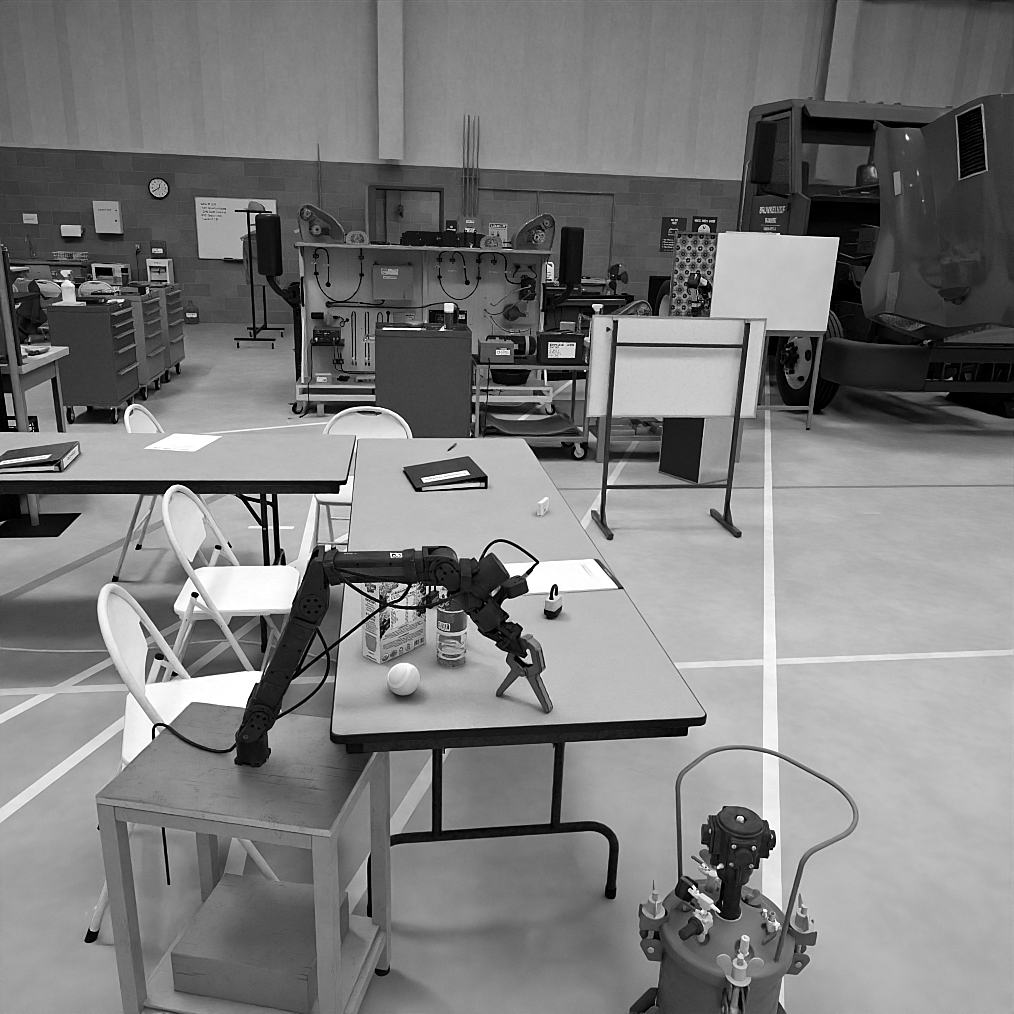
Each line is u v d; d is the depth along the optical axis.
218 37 13.083
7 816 2.557
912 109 9.337
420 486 3.228
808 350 8.699
